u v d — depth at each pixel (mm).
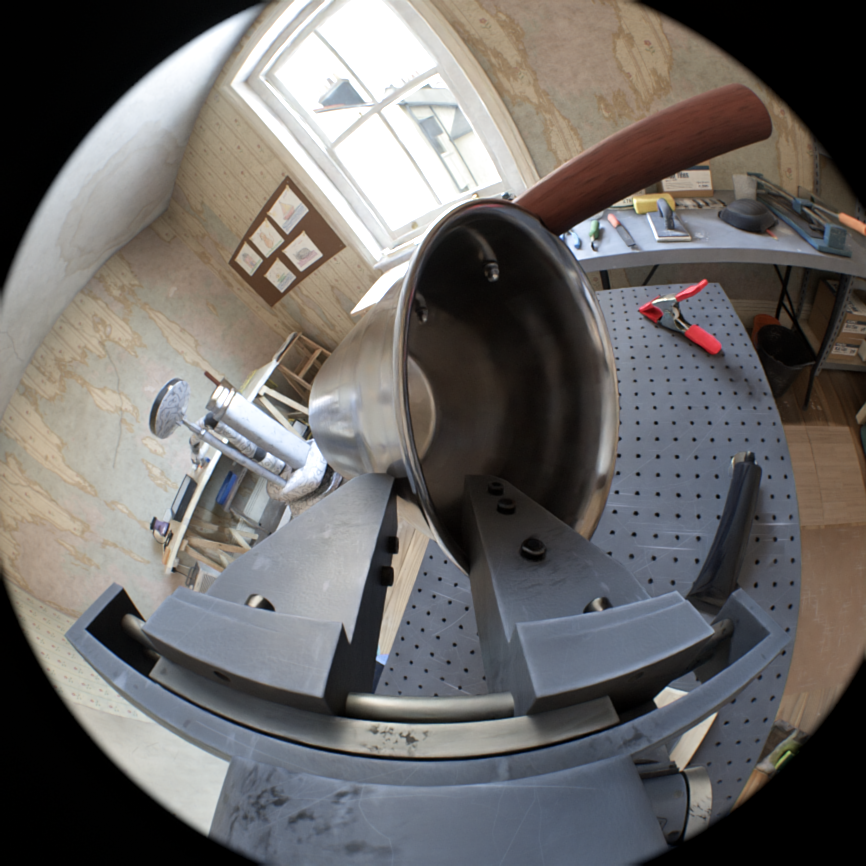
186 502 1254
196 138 678
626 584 50
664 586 220
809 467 536
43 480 589
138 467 1342
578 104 524
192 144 709
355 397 111
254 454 1359
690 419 294
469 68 486
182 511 1225
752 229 358
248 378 2006
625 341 412
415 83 627
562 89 488
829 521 397
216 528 1792
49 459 653
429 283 174
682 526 242
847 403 451
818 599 311
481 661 268
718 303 341
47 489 615
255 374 1909
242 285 1967
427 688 271
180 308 1548
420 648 309
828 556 349
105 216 535
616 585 50
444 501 235
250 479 2194
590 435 208
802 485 536
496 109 634
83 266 622
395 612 1164
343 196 1229
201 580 1490
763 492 197
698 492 248
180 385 859
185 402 949
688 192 566
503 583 53
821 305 485
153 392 1445
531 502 87
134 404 1311
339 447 154
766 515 184
